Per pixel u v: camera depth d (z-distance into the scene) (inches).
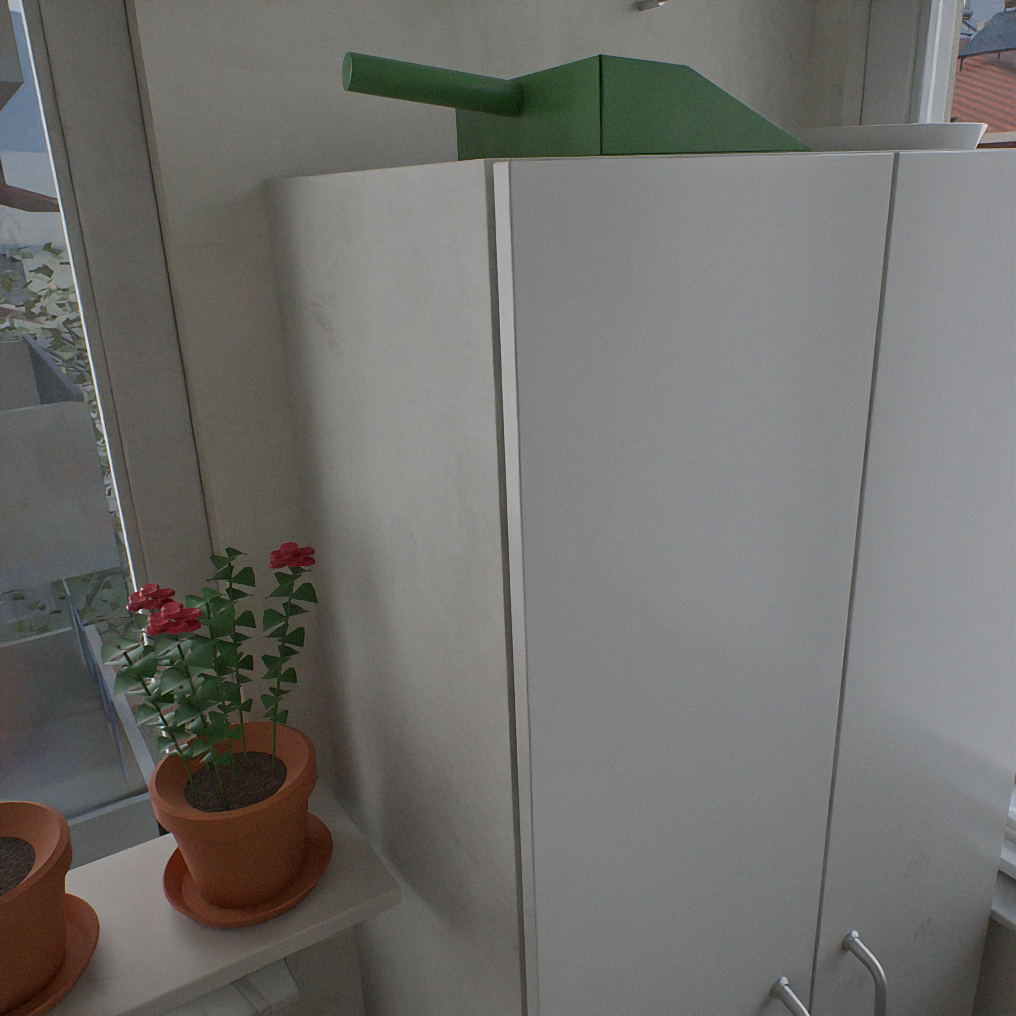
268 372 31.00
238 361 30.35
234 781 30.04
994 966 42.03
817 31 39.63
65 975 27.36
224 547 31.84
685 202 19.77
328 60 29.29
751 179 20.61
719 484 22.77
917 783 32.52
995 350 27.73
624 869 24.90
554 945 24.18
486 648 22.39
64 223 27.93
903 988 36.53
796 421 23.69
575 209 18.32
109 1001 26.64
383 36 30.01
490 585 21.47
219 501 31.30
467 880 26.83
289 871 30.13
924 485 27.65
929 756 32.45
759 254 21.37
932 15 36.83
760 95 39.26
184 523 32.05
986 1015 43.00
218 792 29.48
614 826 24.18
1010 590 32.34
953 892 36.61
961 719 32.99
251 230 29.43
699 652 24.11
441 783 26.97
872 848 32.04
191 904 29.93
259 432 31.40
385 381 24.23
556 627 21.12
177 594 32.61
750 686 25.71
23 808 28.23
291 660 34.47
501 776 23.22
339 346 26.55
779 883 29.37
